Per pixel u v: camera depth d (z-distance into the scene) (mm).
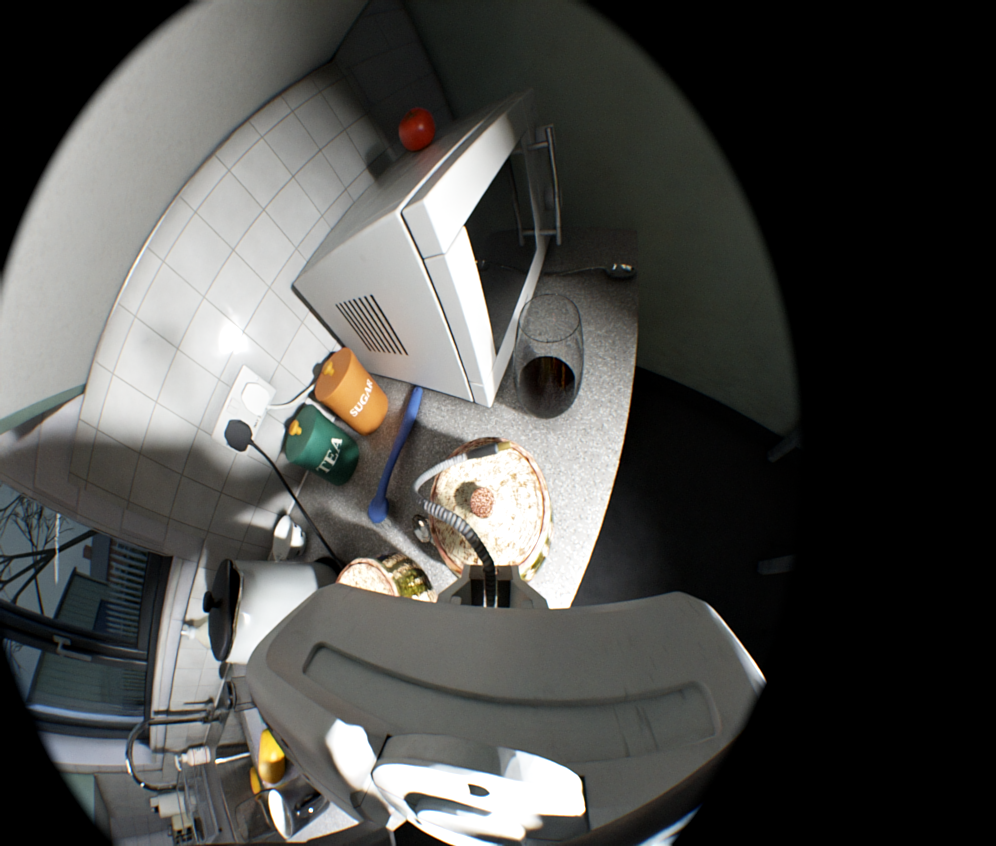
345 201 396
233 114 161
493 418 316
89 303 122
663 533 531
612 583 630
